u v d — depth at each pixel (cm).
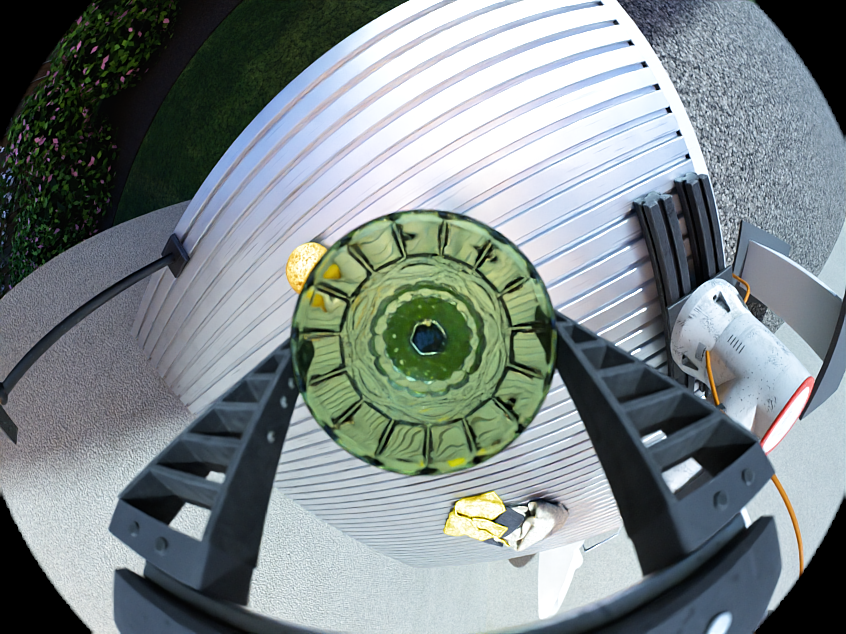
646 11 47.3
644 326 36.2
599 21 17.4
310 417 53.6
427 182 31.3
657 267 30.0
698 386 39.3
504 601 121.6
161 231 84.7
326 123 28.7
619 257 31.9
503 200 31.1
